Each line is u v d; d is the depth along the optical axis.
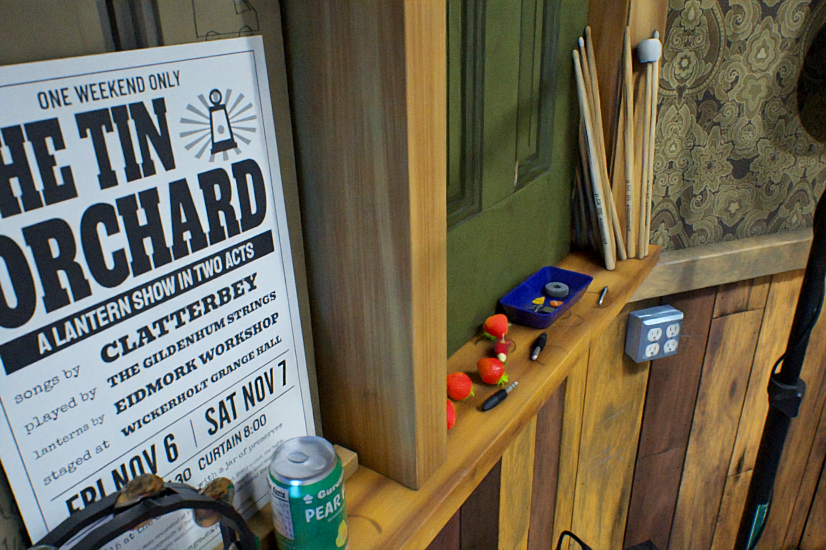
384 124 0.546
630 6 1.137
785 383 1.109
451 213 0.861
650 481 1.666
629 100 1.166
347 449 0.726
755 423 1.709
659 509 1.724
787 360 1.095
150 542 0.539
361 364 0.671
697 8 1.185
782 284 1.535
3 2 0.380
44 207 0.418
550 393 0.903
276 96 0.568
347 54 0.542
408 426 0.665
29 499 0.445
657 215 1.342
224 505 0.483
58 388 0.448
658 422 1.584
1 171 0.393
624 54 1.152
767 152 1.370
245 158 0.549
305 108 0.588
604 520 1.668
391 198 0.571
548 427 1.296
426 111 0.551
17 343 0.419
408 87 0.523
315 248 0.647
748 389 1.645
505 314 1.048
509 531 1.228
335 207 0.612
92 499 0.486
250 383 0.603
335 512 0.567
